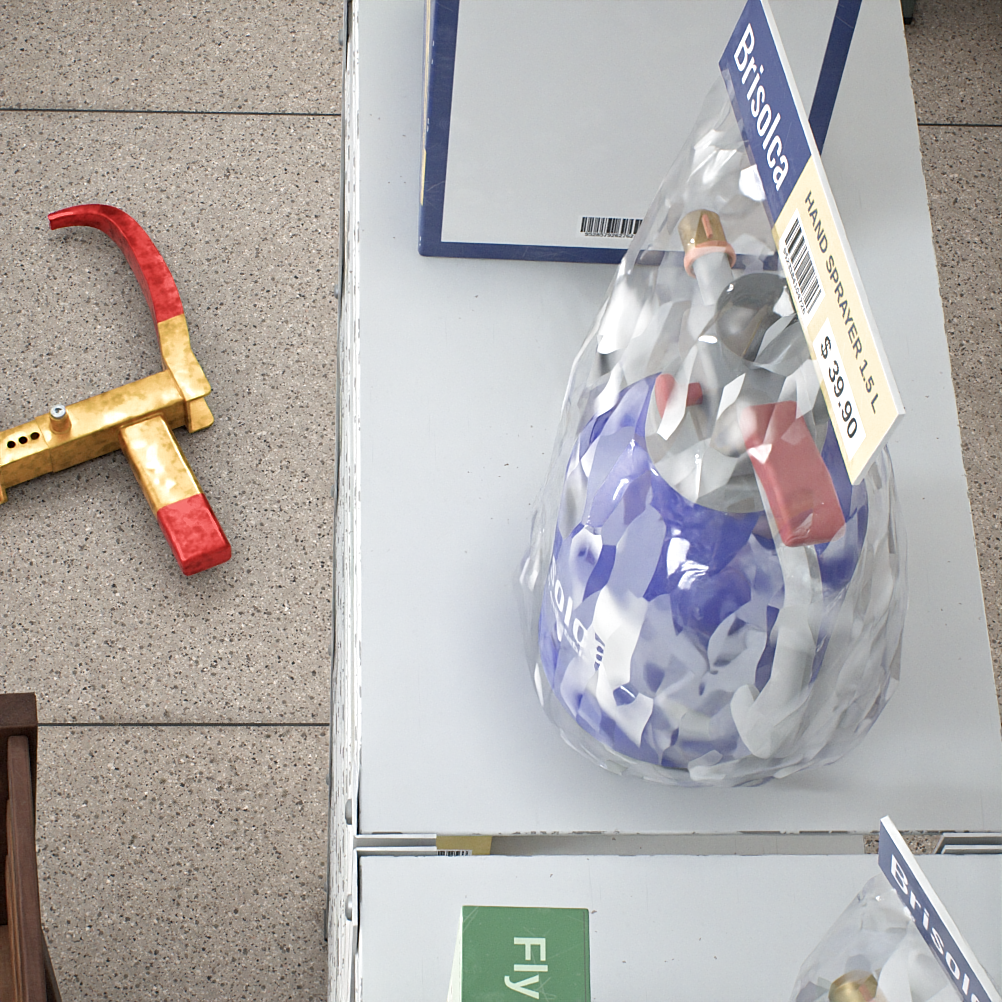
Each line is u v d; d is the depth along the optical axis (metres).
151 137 3.862
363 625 1.224
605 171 1.270
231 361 3.674
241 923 3.258
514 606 1.234
